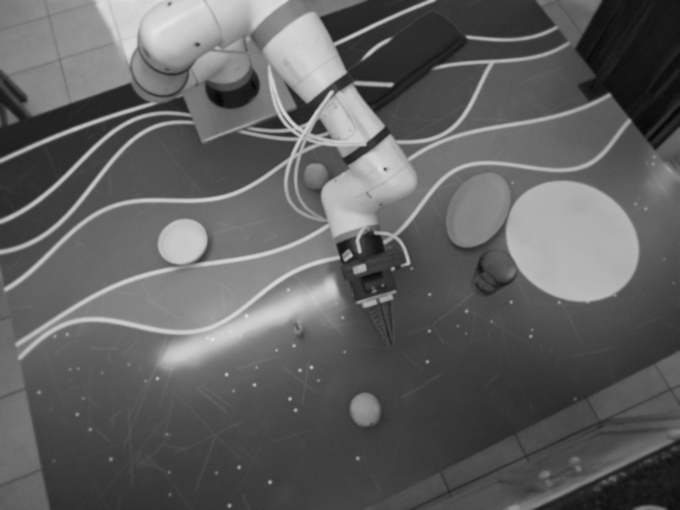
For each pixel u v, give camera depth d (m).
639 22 1.218
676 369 1.885
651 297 1.240
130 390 1.172
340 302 1.244
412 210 1.334
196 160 1.397
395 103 1.460
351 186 1.019
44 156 1.408
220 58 1.261
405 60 1.475
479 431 1.131
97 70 2.431
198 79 1.260
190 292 1.258
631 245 1.291
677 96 1.633
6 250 1.305
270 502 1.083
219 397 1.164
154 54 0.846
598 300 1.239
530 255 1.284
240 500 1.085
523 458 1.779
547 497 1.142
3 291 2.026
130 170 1.388
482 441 1.123
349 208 1.047
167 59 0.855
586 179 1.362
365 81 1.447
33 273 1.280
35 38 2.509
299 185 1.365
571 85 1.477
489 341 1.205
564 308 1.232
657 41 1.632
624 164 1.378
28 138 1.430
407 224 1.319
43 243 1.311
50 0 2.601
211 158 1.399
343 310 1.236
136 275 1.276
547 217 1.322
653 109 1.742
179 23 0.837
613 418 1.824
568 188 1.353
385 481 1.095
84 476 1.106
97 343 1.213
